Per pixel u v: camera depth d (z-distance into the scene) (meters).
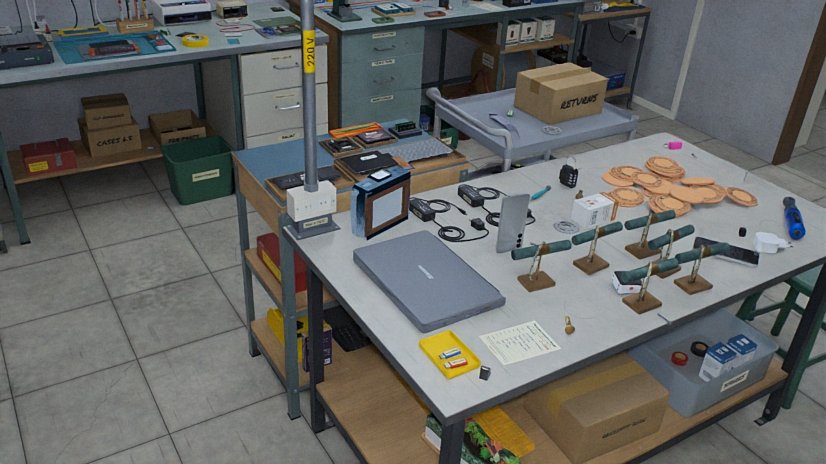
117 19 3.337
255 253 2.435
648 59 4.878
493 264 1.886
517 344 1.619
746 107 4.343
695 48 4.547
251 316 2.599
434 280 1.758
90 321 2.779
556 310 1.732
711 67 4.482
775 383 2.372
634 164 2.437
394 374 2.298
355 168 2.160
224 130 3.777
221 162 3.530
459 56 4.753
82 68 2.956
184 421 2.376
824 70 4.271
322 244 1.928
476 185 2.255
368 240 1.953
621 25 4.984
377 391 2.231
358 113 3.748
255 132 3.506
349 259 1.874
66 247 3.196
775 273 1.914
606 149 2.529
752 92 4.287
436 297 1.701
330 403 2.179
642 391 2.067
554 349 1.610
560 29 5.102
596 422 1.958
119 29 3.324
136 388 2.492
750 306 2.641
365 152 2.263
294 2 3.863
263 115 3.486
